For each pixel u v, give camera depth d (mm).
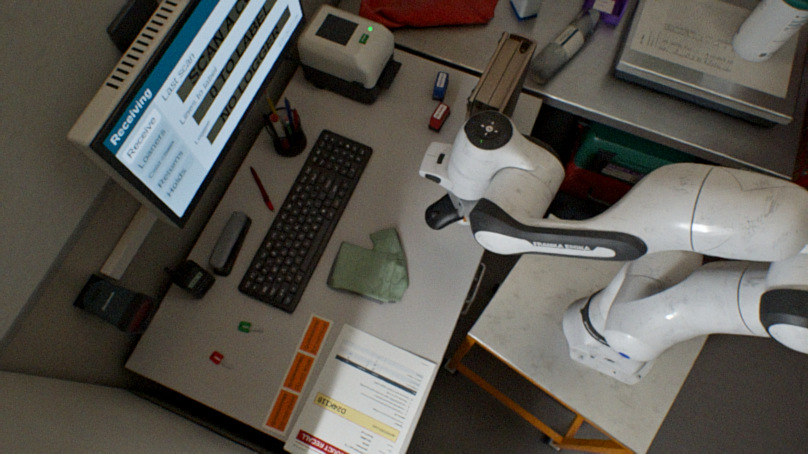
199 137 895
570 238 736
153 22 741
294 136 1358
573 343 1252
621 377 1242
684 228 666
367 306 1214
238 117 991
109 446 685
